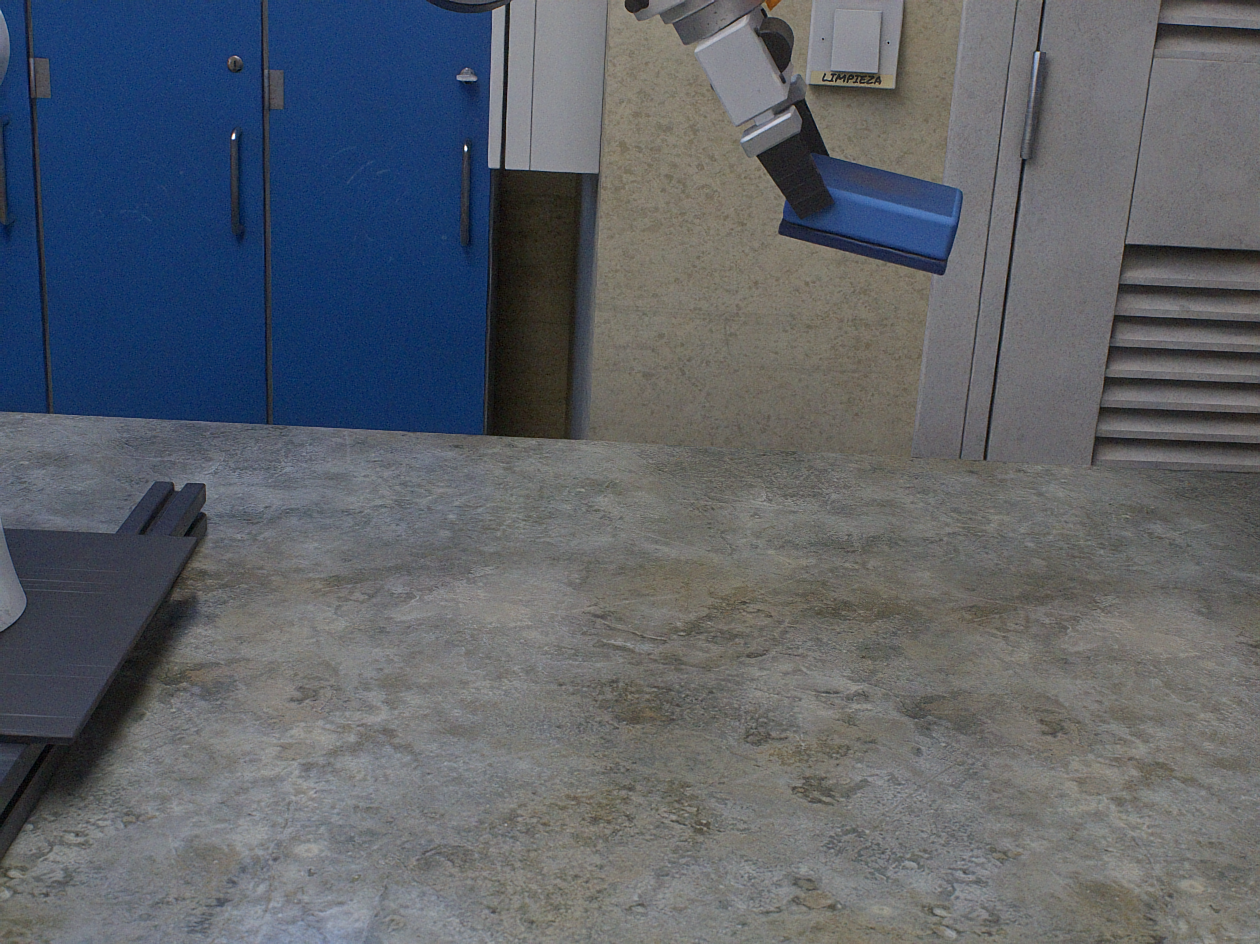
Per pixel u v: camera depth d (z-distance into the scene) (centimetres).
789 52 95.4
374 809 93.8
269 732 101.4
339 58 219.0
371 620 117.5
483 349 232.7
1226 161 163.9
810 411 171.4
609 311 167.0
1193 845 95.1
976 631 121.7
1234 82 161.4
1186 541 141.9
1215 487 156.0
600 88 166.7
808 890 88.6
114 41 216.9
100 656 99.4
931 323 167.8
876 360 170.0
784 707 108.5
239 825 91.4
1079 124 162.0
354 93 220.6
